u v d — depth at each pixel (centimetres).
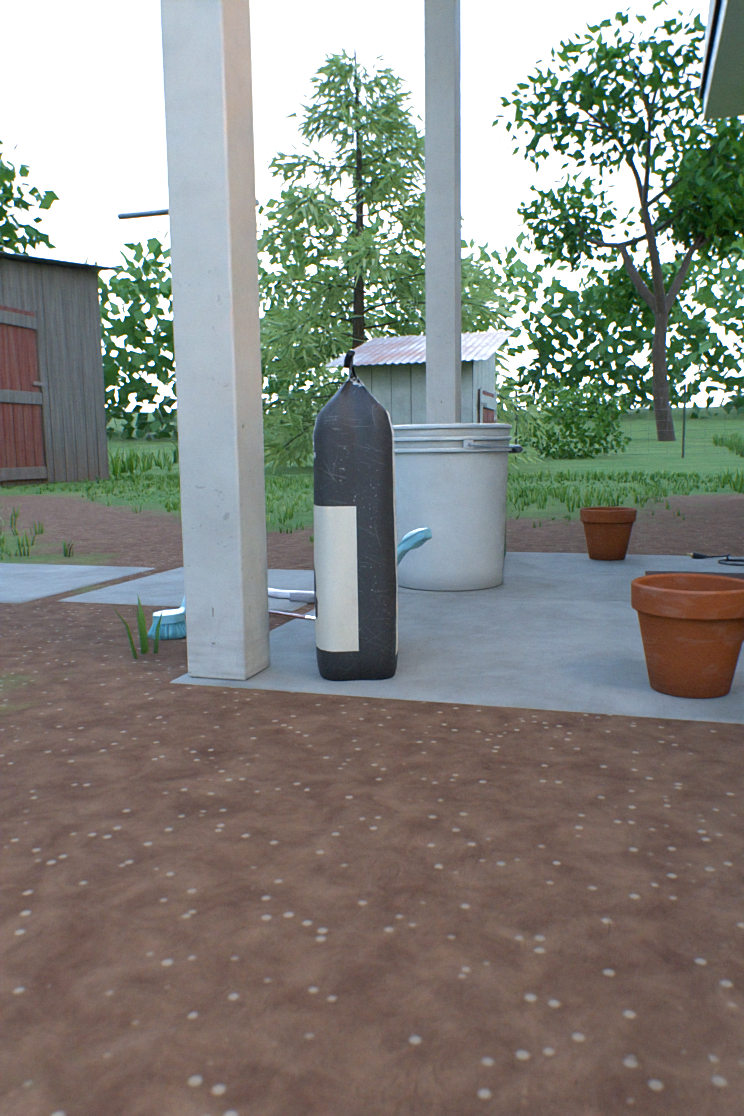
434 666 127.9
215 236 113.7
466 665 128.3
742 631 108.9
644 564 233.9
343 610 117.7
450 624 158.2
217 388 116.4
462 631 152.0
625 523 239.6
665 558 245.6
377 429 115.6
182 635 151.3
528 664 128.4
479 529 193.0
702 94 531.9
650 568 226.2
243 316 117.5
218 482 118.1
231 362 115.3
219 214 113.1
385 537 117.6
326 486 116.4
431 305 253.0
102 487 768.6
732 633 107.6
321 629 119.3
